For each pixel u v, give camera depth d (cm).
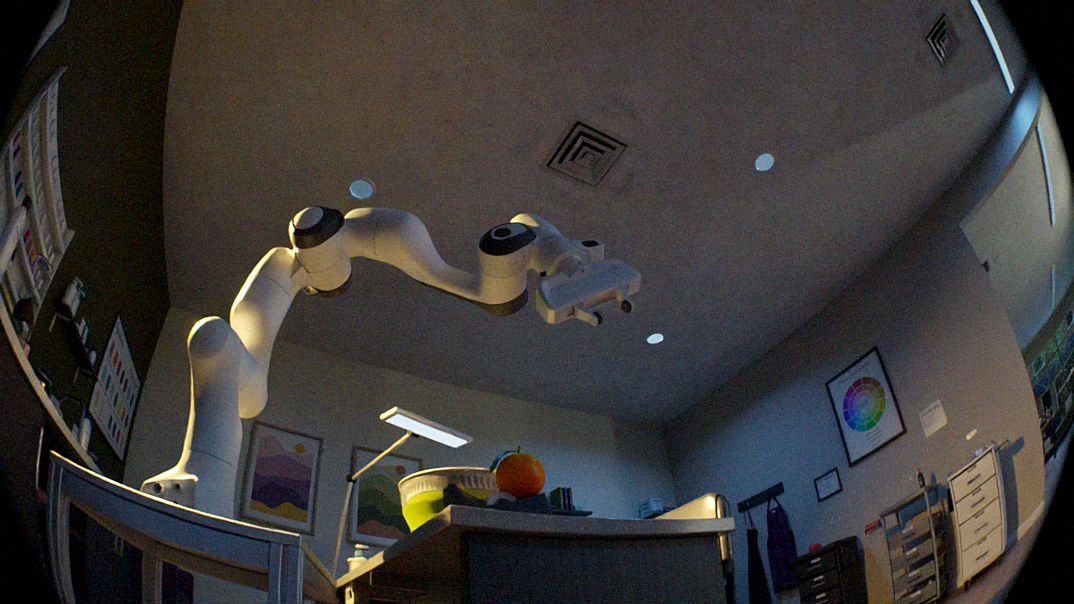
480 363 401.9
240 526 48.6
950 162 246.5
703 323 378.4
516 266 96.2
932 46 177.5
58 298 124.8
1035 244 313.1
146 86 159.3
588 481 434.5
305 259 96.2
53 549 30.1
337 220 97.1
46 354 116.0
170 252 279.7
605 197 278.2
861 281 341.2
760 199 281.6
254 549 47.7
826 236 307.8
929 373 263.2
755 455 398.9
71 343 139.8
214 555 45.0
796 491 346.5
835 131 239.2
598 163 258.8
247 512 275.6
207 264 293.2
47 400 66.1
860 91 215.4
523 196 274.8
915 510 238.5
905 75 200.4
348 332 361.2
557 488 398.3
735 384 445.8
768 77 215.9
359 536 309.4
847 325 346.2
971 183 242.5
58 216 107.8
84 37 78.9
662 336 387.8
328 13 180.6
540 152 252.6
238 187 248.9
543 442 436.6
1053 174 219.7
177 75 184.5
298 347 370.0
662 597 62.0
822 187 273.2
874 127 233.7
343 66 203.5
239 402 83.0
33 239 91.7
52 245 110.3
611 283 90.4
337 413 357.1
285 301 94.0
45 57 54.2
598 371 422.2
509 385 431.3
